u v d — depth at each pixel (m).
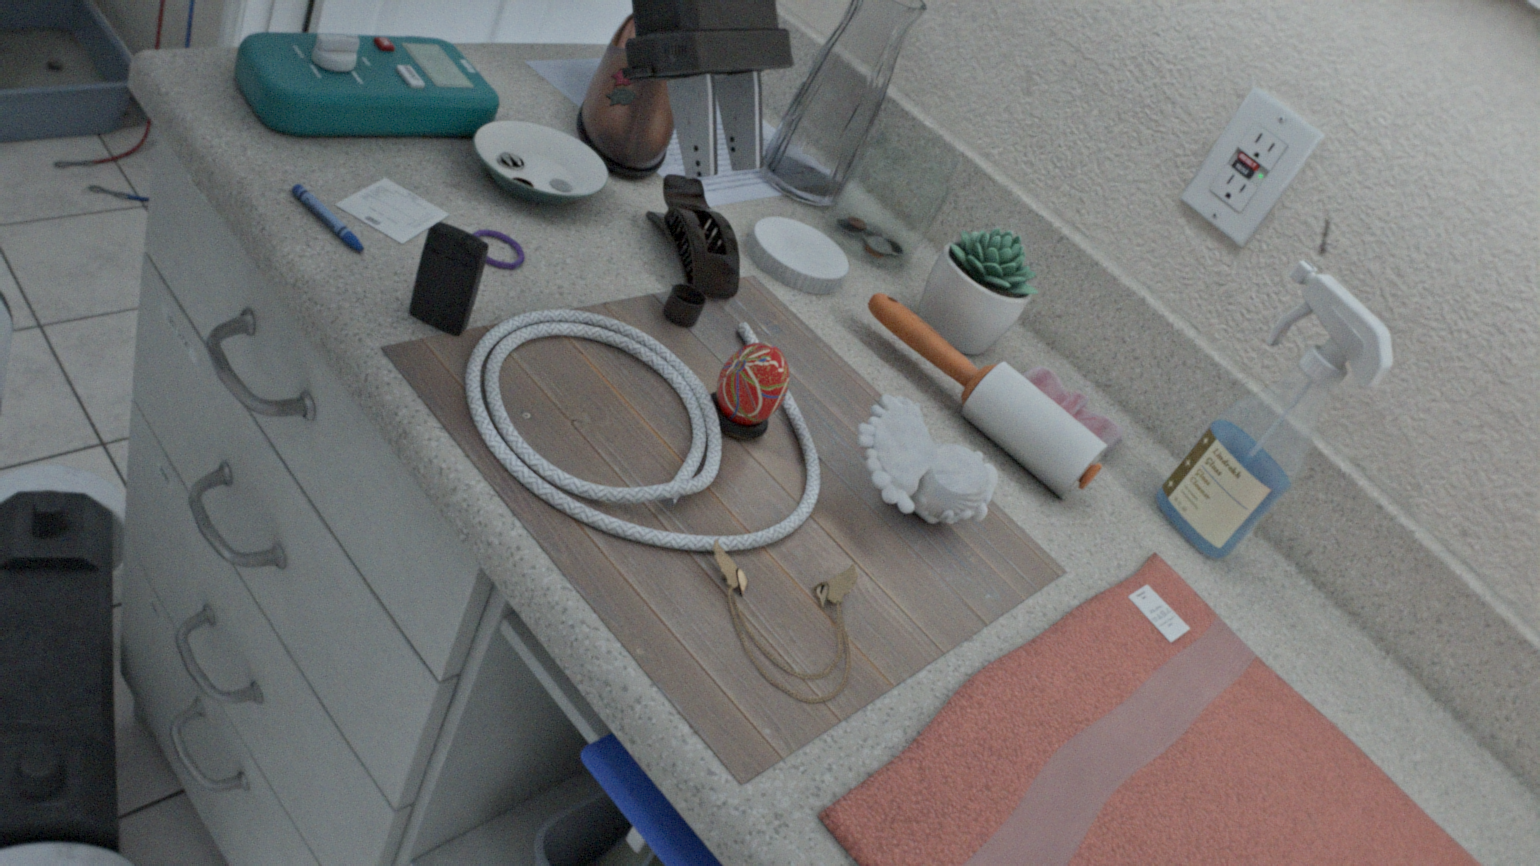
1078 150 0.988
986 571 0.751
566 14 2.366
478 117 0.883
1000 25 1.005
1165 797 0.656
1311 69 0.839
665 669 0.582
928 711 0.637
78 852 1.037
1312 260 0.877
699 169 0.683
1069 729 0.666
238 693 0.960
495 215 0.829
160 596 1.103
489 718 0.811
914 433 0.747
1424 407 0.844
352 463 0.748
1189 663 0.764
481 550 0.620
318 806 0.947
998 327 0.937
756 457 0.741
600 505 0.650
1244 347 0.933
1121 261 0.988
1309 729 0.763
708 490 0.698
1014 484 0.845
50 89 2.017
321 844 0.968
